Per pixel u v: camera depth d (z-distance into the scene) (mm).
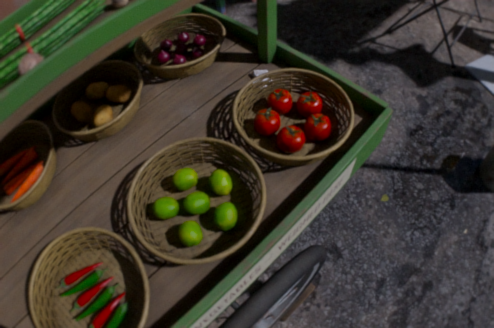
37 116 794
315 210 663
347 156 659
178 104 813
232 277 528
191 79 864
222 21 969
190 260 528
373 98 750
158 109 806
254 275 600
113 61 837
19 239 601
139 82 780
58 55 325
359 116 777
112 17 356
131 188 608
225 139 749
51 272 540
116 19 361
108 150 738
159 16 410
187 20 962
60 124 736
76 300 530
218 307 548
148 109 808
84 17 396
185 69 834
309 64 829
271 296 613
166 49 920
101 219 637
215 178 637
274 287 624
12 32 374
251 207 646
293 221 584
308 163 697
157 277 570
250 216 635
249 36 927
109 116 753
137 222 584
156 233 616
